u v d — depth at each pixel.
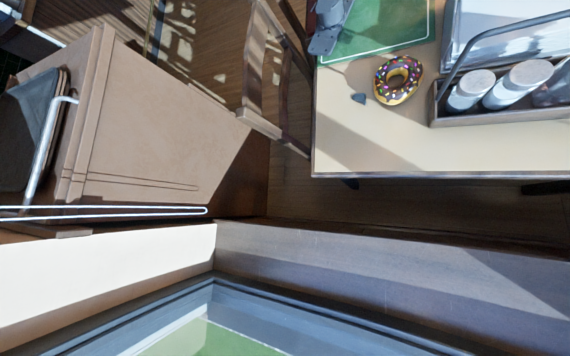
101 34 0.570
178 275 0.642
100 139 0.554
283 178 1.370
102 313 0.460
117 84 0.596
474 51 0.380
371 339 0.468
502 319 0.432
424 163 0.418
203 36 2.056
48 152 0.546
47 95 0.615
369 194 1.117
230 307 0.693
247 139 1.199
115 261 0.491
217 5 2.042
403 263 0.515
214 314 0.726
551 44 0.352
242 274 0.714
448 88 0.415
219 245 0.780
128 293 0.514
